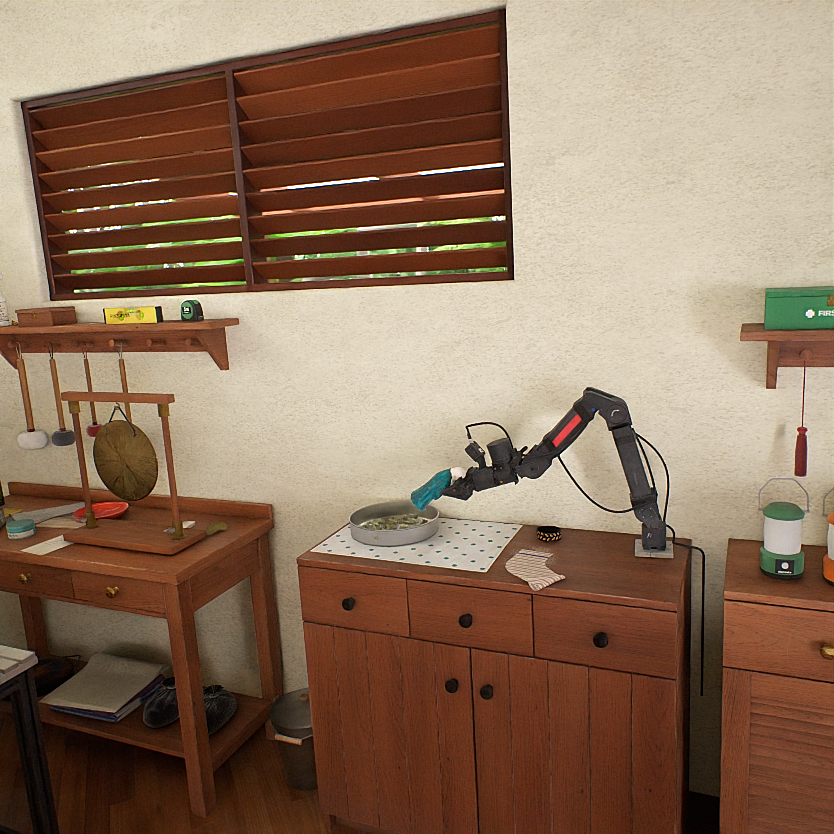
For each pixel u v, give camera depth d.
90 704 2.560
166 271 2.619
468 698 1.932
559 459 1.930
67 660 2.951
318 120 2.303
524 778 1.913
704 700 2.115
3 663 1.786
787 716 1.699
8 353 2.855
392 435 2.339
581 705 1.810
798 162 1.771
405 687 2.002
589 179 1.962
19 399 2.961
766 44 1.750
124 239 2.702
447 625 1.914
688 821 2.190
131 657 2.999
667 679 1.715
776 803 1.753
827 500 1.890
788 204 1.796
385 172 2.282
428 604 1.923
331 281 2.362
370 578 1.978
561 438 1.937
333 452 2.437
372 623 2.003
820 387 1.846
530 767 1.900
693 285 1.913
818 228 1.782
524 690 1.863
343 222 2.357
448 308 2.185
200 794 2.301
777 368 1.790
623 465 1.916
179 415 2.659
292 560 2.589
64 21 2.519
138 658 2.985
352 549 2.097
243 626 2.735
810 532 1.920
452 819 2.027
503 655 1.867
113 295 2.721
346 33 2.147
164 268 2.617
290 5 2.192
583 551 1.991
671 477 2.029
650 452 2.038
